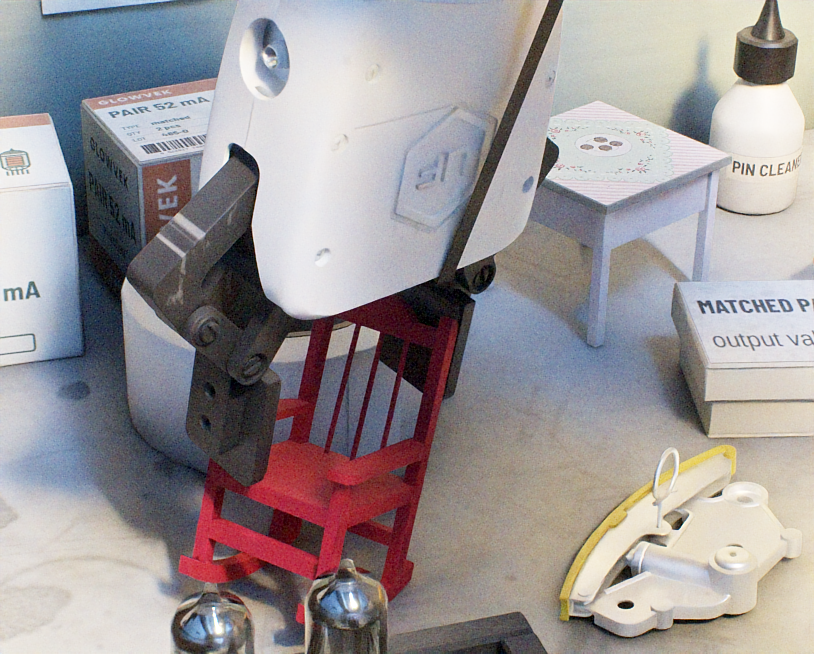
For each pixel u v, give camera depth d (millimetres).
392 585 622
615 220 752
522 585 633
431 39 504
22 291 736
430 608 621
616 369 757
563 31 901
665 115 945
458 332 610
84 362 754
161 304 516
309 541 652
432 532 658
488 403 733
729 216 880
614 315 796
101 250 808
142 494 675
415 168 528
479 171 549
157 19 825
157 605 620
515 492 680
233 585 630
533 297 808
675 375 754
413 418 703
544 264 835
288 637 607
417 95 511
